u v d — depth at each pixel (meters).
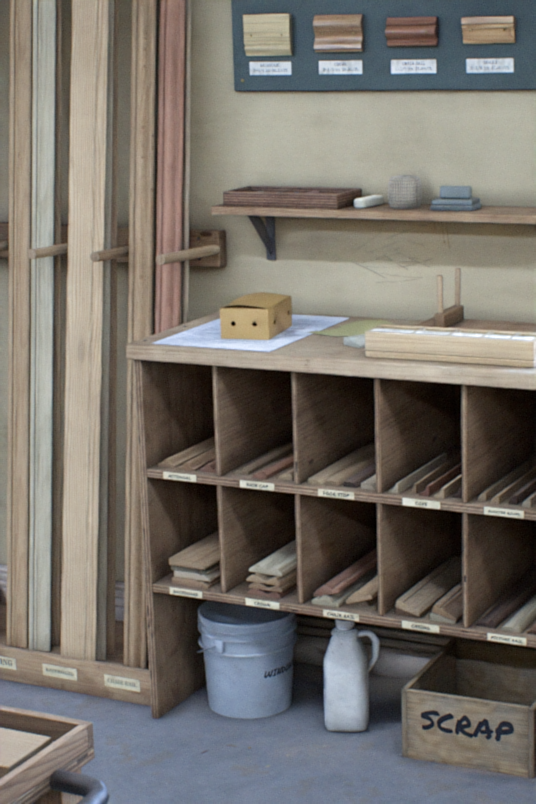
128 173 4.352
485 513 3.577
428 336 3.583
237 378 3.895
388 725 4.002
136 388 3.905
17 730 2.132
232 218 4.244
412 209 3.908
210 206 4.265
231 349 3.783
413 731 3.805
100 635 4.344
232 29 4.118
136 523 4.243
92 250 4.208
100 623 4.340
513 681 4.038
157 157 4.166
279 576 3.879
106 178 4.209
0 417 4.704
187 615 4.165
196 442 4.141
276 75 4.091
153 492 3.978
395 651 4.266
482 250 3.964
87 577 4.292
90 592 4.292
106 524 4.311
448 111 3.929
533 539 4.012
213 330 4.001
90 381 4.242
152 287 4.177
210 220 4.273
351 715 3.955
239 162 4.202
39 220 4.299
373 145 4.031
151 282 4.171
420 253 4.036
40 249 4.193
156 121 4.159
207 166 4.245
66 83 4.379
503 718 3.704
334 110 4.058
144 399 3.911
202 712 4.109
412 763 3.800
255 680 4.040
